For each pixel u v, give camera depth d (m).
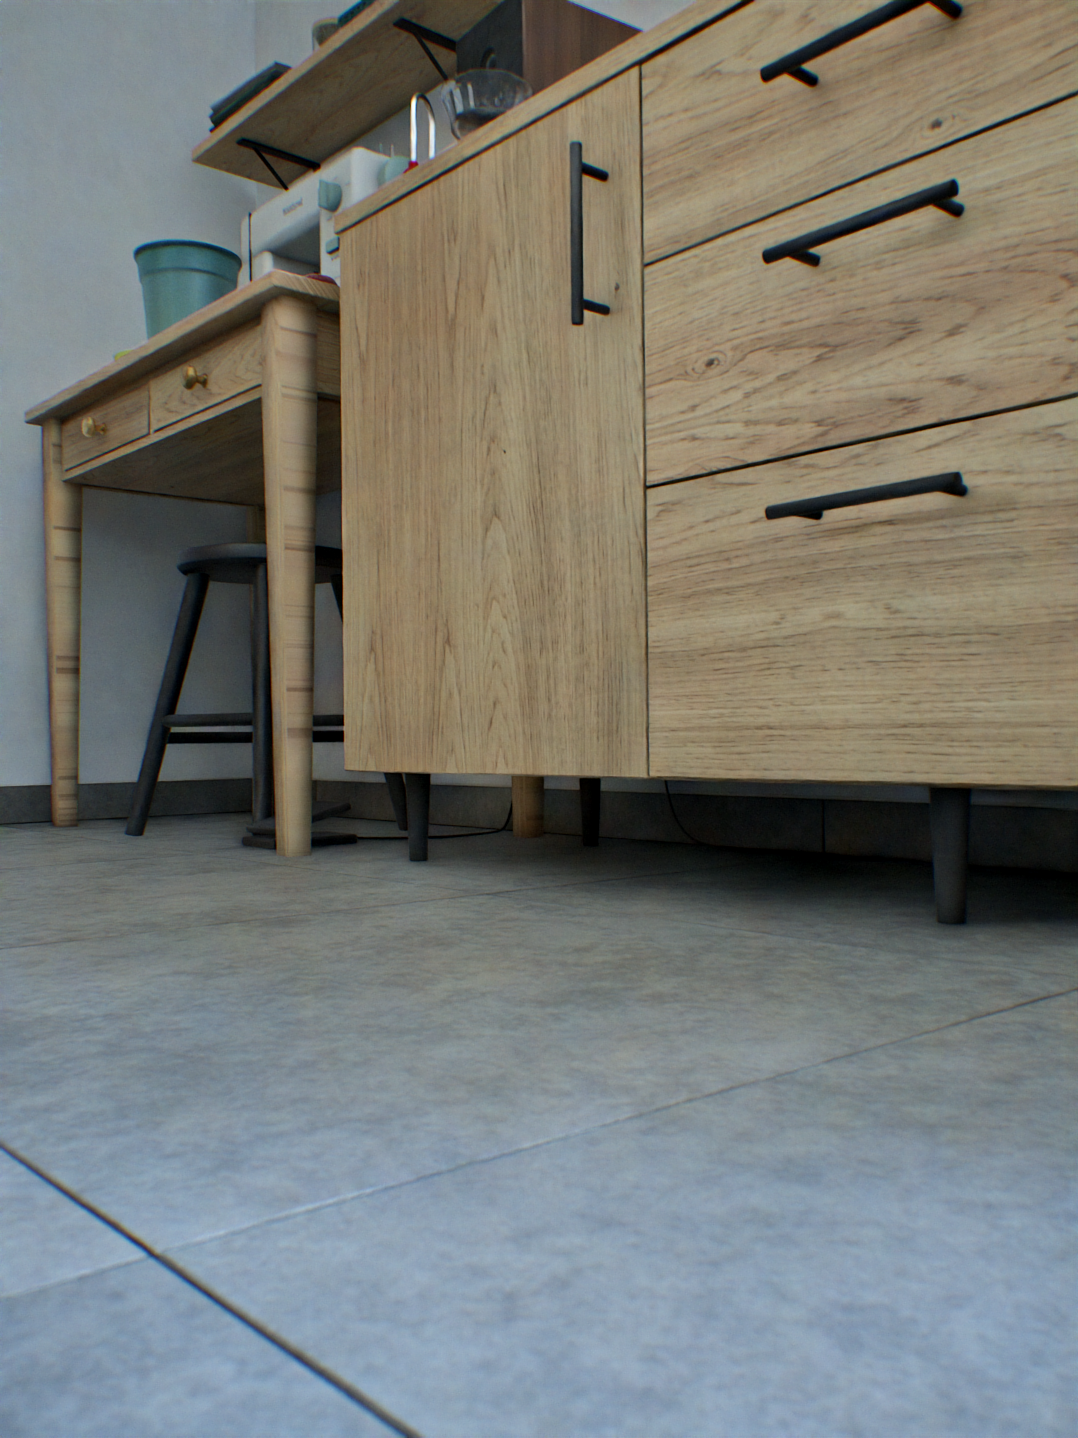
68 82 2.429
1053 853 1.358
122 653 2.487
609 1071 0.576
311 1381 0.302
